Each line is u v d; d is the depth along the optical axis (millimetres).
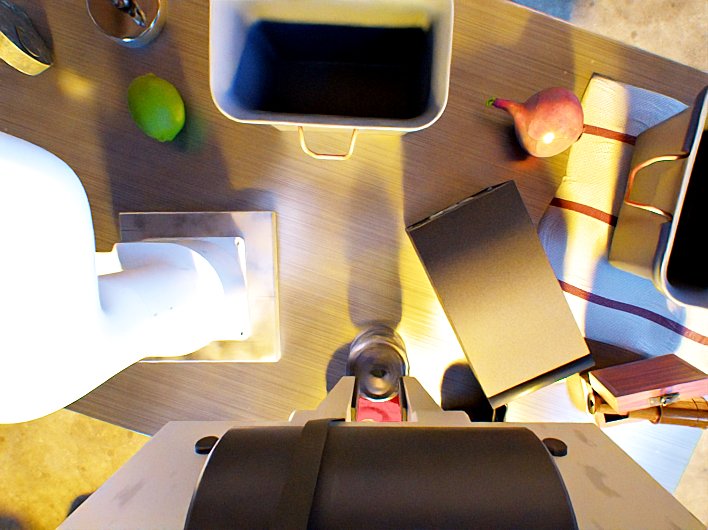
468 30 469
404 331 514
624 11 1254
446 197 493
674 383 417
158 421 538
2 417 228
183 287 386
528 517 62
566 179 485
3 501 1513
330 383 525
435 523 62
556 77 473
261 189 497
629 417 461
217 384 529
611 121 476
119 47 481
